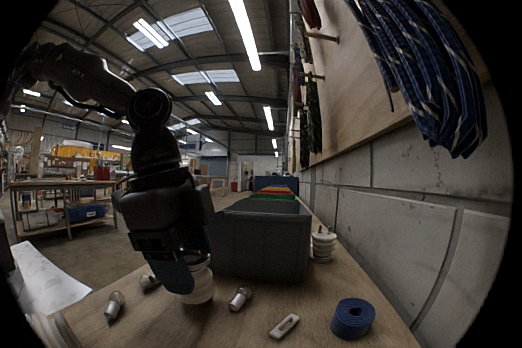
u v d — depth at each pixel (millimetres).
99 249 1248
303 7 301
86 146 6919
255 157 10339
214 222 251
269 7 2453
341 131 410
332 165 575
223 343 108
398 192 193
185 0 2130
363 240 293
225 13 2770
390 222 204
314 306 166
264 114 10784
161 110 130
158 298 162
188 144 16126
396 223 186
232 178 15213
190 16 2826
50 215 890
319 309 158
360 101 270
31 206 1010
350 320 104
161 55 4688
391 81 84
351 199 388
